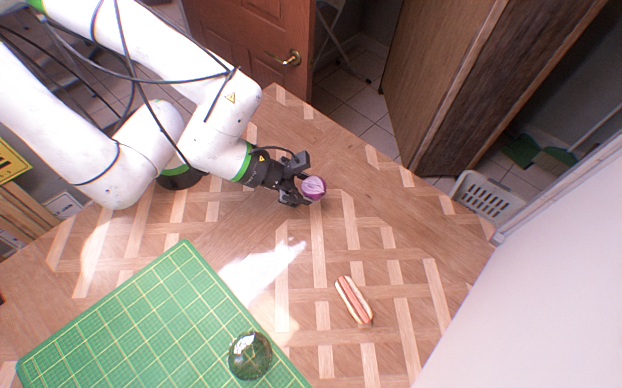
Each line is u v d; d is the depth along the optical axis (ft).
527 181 6.929
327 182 3.237
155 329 2.442
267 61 4.383
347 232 2.942
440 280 2.725
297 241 2.878
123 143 2.368
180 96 8.033
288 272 2.722
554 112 6.871
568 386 0.975
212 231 2.906
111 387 2.232
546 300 1.454
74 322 2.451
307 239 2.892
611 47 5.590
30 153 4.665
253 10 3.952
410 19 6.019
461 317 2.389
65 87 8.081
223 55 5.088
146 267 2.700
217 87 1.914
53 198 5.332
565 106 6.653
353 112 7.914
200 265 2.724
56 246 2.783
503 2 3.582
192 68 1.867
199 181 3.196
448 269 2.780
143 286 2.614
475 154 6.078
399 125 6.799
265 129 3.603
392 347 2.432
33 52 8.798
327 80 8.540
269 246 2.844
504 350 1.475
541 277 1.664
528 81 4.624
